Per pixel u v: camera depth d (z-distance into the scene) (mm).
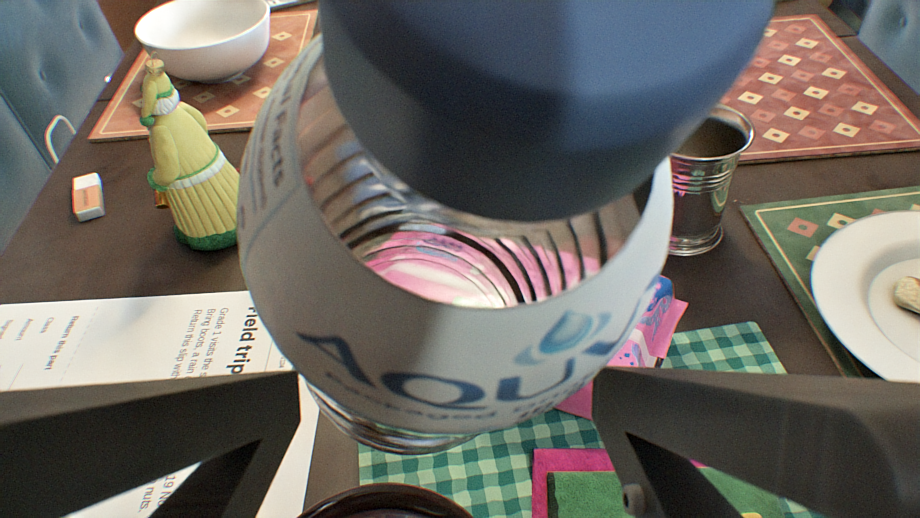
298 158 77
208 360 530
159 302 579
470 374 82
